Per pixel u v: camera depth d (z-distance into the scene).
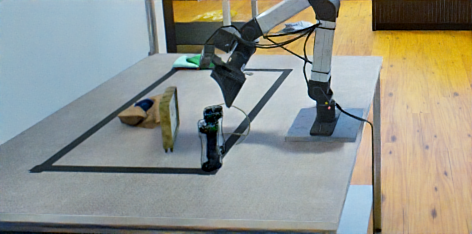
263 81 2.105
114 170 1.446
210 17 6.695
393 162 3.202
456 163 3.191
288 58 2.385
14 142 1.604
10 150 1.556
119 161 1.494
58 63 1.834
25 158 1.510
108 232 1.268
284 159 1.505
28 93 1.697
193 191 1.347
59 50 1.838
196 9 7.159
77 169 1.451
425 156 3.273
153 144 1.592
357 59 2.372
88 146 1.580
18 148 1.567
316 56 1.643
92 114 1.801
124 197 1.321
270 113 1.809
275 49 5.411
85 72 1.979
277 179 1.403
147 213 1.257
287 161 1.494
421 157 3.261
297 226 1.232
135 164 1.478
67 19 1.877
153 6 3.972
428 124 3.712
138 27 2.339
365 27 6.254
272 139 1.624
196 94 1.974
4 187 1.365
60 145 1.586
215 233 1.257
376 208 2.529
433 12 6.036
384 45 5.549
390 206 2.763
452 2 6.012
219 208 1.277
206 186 1.370
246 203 1.297
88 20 1.994
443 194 2.870
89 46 2.001
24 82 1.680
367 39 5.765
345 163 1.484
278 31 6.076
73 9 1.909
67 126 1.711
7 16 1.609
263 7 7.278
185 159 1.505
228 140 1.617
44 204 1.292
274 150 1.556
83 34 1.965
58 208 1.276
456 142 3.452
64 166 1.466
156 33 4.016
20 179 1.402
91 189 1.356
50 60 1.794
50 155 1.527
